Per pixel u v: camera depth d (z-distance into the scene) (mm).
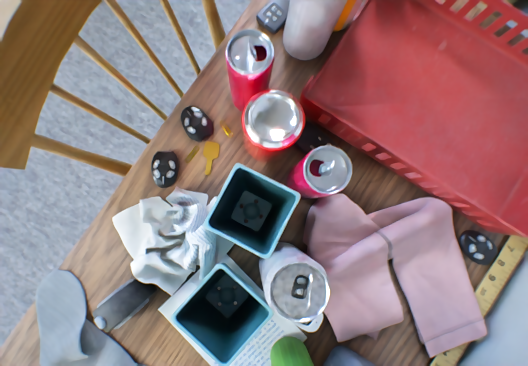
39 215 1194
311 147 439
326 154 323
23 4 300
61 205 1197
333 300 421
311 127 441
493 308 454
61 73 1234
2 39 296
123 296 378
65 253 1184
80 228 1190
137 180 449
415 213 417
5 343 434
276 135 342
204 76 460
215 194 447
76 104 430
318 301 293
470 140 448
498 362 400
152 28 1247
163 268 411
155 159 440
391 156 398
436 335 425
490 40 452
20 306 1170
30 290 1174
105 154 1211
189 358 431
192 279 438
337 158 323
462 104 452
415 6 463
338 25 444
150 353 432
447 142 448
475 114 451
